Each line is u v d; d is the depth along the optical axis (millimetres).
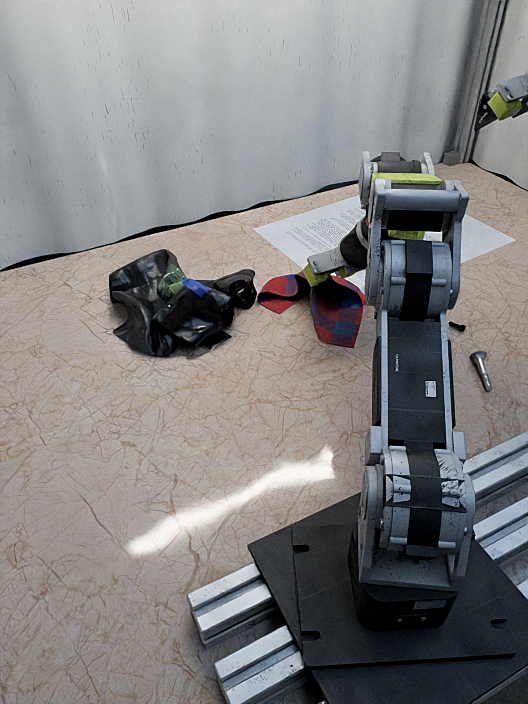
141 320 840
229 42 967
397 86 1167
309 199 1213
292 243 1069
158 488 648
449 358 462
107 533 605
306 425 717
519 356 809
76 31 855
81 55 877
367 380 778
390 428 440
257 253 1045
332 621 475
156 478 659
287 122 1105
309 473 659
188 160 1064
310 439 699
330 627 471
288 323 880
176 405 749
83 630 527
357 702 436
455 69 1208
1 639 523
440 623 465
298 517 615
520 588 508
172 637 521
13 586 562
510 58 1160
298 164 1171
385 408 447
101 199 1024
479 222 1117
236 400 754
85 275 1000
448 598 432
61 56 860
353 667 455
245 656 469
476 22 1177
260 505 627
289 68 1040
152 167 1051
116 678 495
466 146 1323
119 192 1042
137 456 684
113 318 900
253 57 1011
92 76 904
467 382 770
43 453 691
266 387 771
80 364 816
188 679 493
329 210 1171
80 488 650
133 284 938
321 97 1113
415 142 1295
